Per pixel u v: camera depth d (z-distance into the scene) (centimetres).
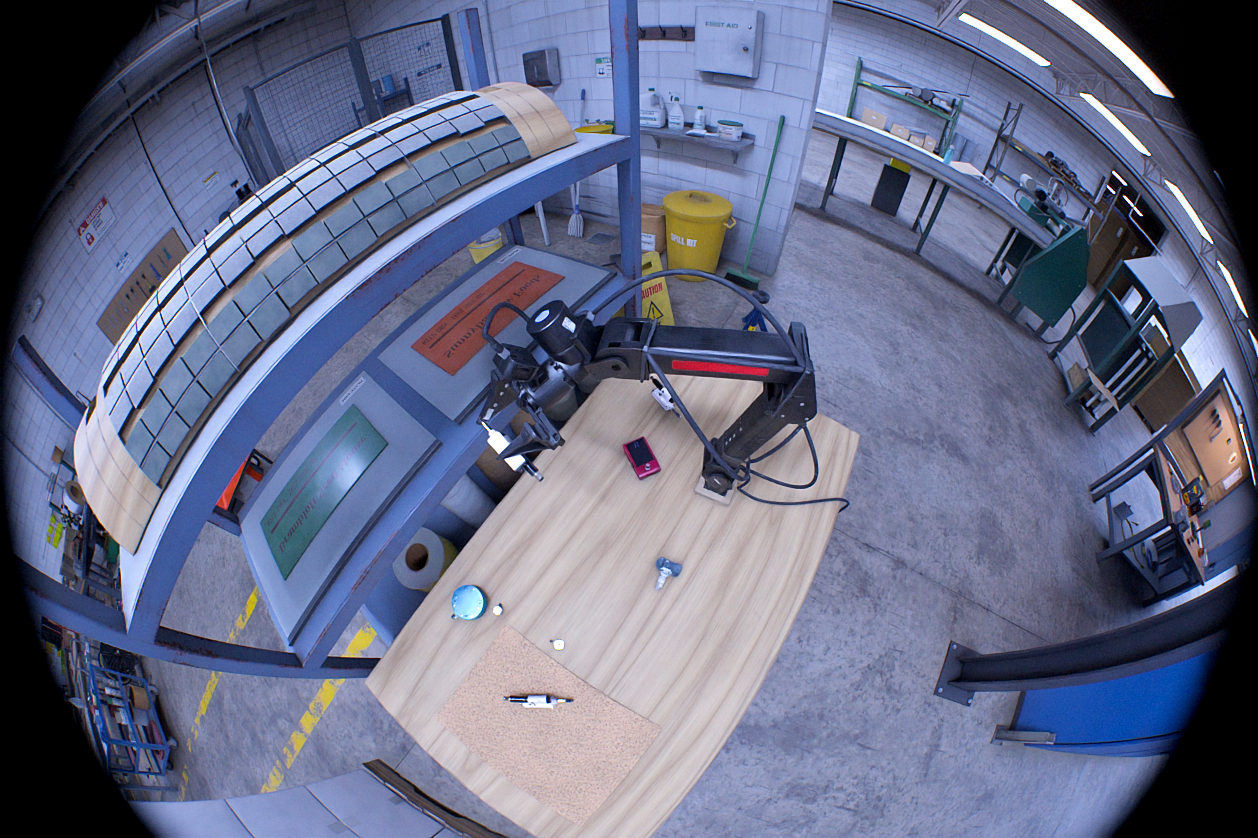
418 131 34.7
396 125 33.9
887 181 331.5
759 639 60.6
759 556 70.1
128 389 11.6
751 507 76.2
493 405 51.8
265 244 23.9
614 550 72.1
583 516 76.2
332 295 31.1
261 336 25.9
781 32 110.5
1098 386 134.4
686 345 42.7
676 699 55.0
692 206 205.8
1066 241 144.0
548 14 148.9
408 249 35.1
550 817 39.8
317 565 48.9
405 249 34.9
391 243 36.3
